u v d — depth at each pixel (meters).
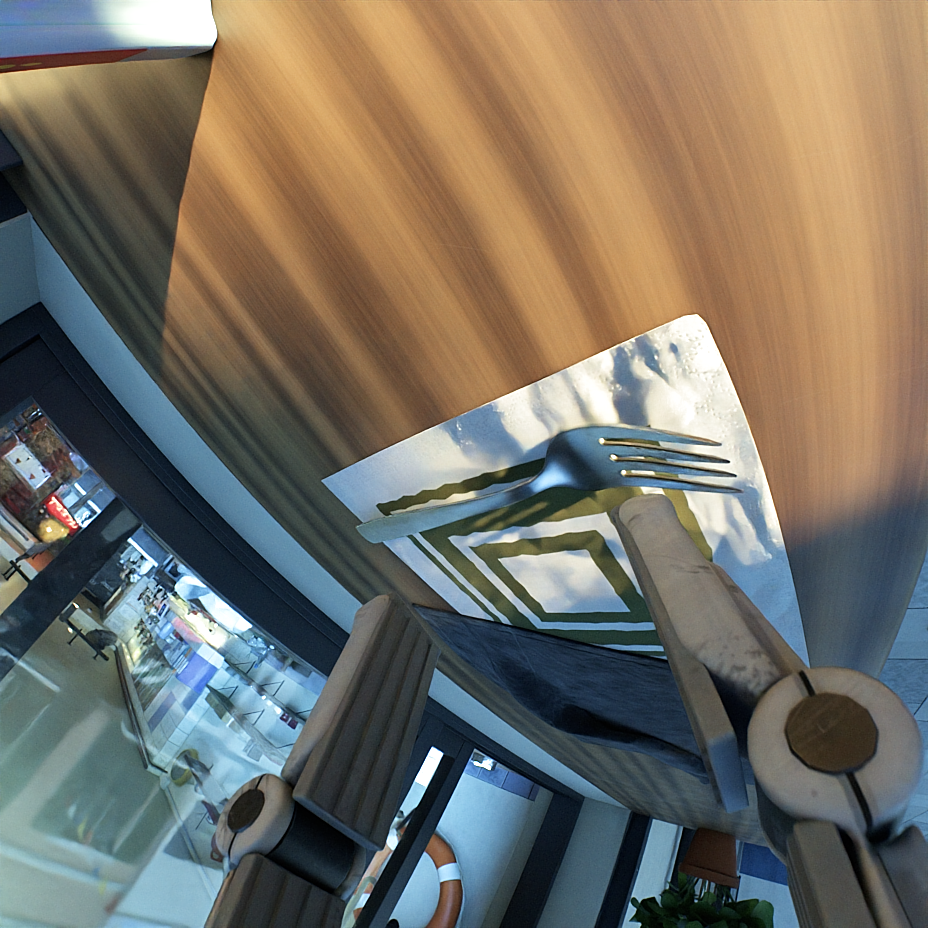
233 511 0.386
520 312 0.111
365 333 0.143
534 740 0.545
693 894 0.683
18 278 0.243
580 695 0.301
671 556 0.063
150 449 0.376
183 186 0.128
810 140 0.052
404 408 0.162
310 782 0.057
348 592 0.379
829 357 0.077
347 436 0.194
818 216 0.060
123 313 0.222
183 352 0.216
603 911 0.710
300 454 0.229
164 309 0.195
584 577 0.184
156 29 0.067
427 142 0.088
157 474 0.379
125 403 0.346
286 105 0.092
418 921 1.210
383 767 0.071
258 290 0.152
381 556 0.276
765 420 0.096
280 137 0.100
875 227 0.055
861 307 0.066
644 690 0.244
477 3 0.060
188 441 0.316
